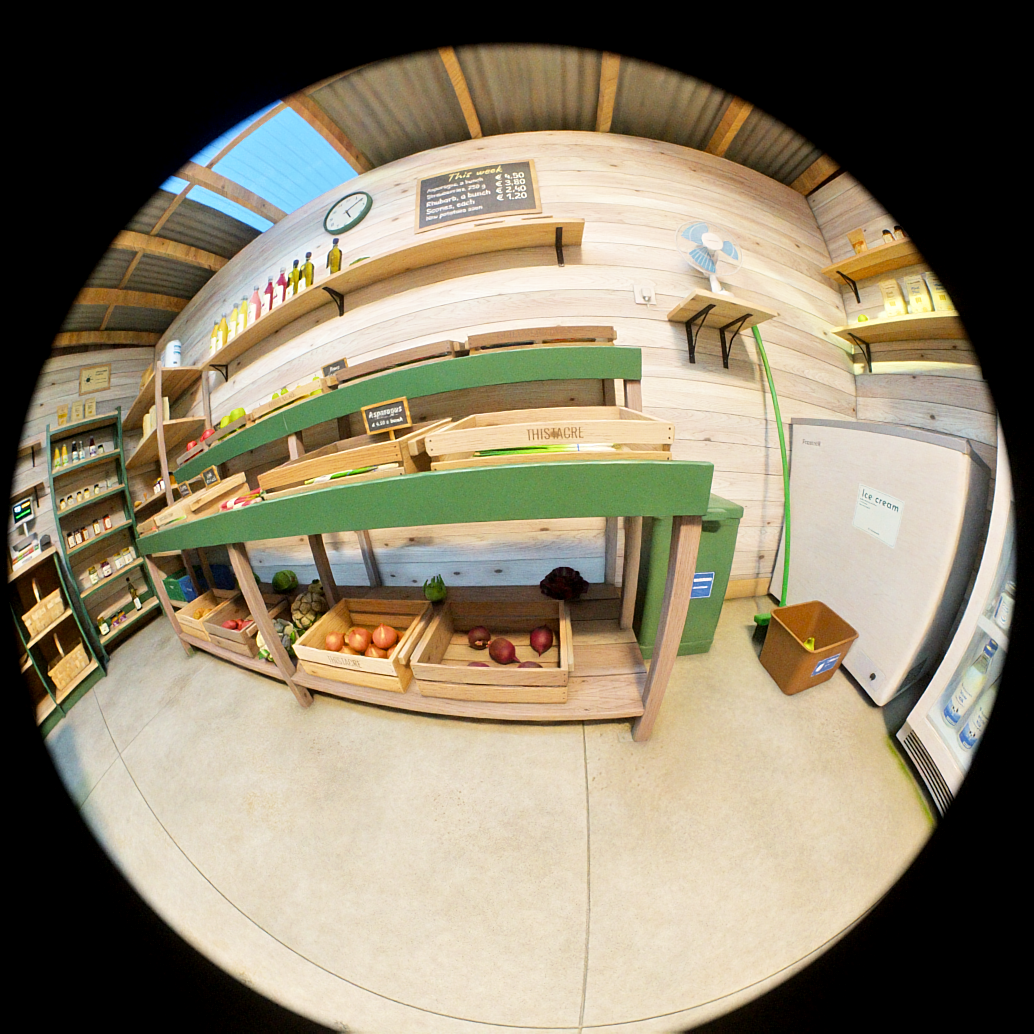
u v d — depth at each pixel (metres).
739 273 0.655
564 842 0.431
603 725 0.722
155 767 0.333
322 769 0.583
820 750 0.407
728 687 0.740
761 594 1.163
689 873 0.294
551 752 0.664
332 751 0.646
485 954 0.199
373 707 0.824
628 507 0.422
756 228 0.504
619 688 0.679
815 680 0.588
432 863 0.389
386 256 0.694
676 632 0.512
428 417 1.078
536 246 0.760
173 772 0.364
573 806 0.513
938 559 0.214
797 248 0.471
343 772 0.587
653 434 0.381
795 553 0.920
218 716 0.658
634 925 0.223
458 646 0.890
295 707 0.784
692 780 0.502
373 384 0.692
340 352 0.991
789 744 0.476
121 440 0.784
